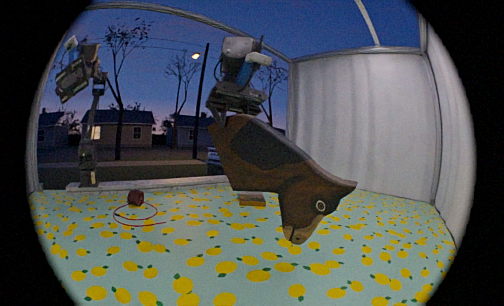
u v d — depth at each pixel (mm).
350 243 387
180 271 266
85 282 121
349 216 582
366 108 983
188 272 269
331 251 361
